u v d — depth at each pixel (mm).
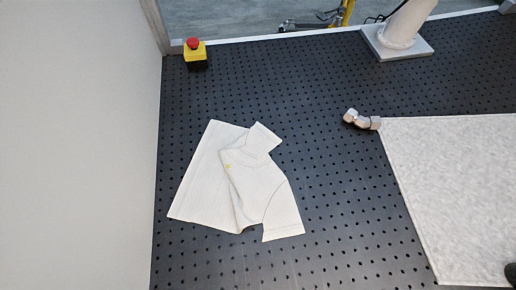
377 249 464
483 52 777
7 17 229
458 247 464
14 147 211
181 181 542
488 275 441
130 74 486
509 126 615
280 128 621
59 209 248
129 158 425
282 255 459
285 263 452
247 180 526
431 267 448
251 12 2406
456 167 554
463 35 822
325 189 531
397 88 696
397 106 659
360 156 575
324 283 434
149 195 493
